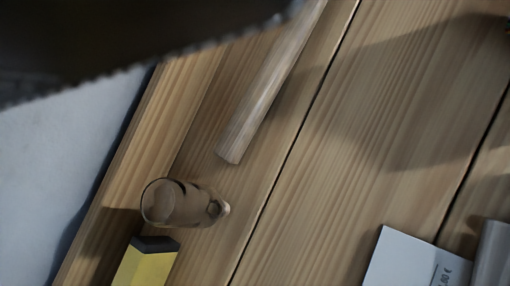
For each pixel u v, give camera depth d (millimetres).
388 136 310
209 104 408
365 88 329
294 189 338
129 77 359
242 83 393
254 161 365
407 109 308
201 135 403
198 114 412
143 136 361
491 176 271
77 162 348
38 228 342
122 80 354
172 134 393
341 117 333
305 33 350
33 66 56
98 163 367
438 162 289
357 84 333
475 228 269
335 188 321
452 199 280
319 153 335
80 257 355
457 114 290
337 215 315
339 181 321
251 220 352
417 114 304
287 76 360
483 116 282
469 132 284
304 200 331
